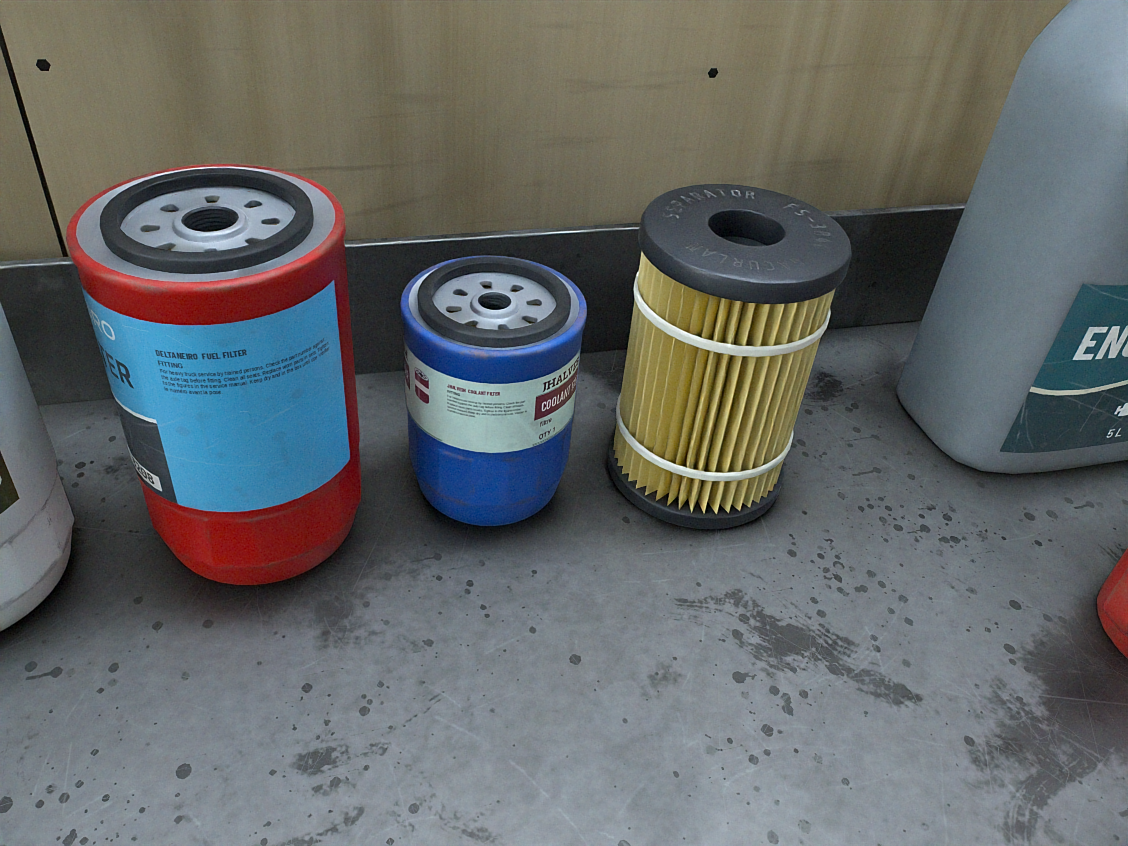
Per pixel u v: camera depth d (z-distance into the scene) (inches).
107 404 23.43
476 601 19.46
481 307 18.73
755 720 17.75
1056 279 20.44
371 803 15.91
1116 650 19.76
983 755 17.54
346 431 18.11
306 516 18.15
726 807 16.34
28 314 21.63
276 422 16.36
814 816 16.34
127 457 22.01
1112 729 18.21
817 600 20.20
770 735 17.52
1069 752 17.73
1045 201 20.01
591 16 22.00
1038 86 19.81
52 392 23.05
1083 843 16.33
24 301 21.40
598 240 24.48
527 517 21.05
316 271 15.43
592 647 18.78
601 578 20.22
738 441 20.34
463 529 21.03
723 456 20.57
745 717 17.79
